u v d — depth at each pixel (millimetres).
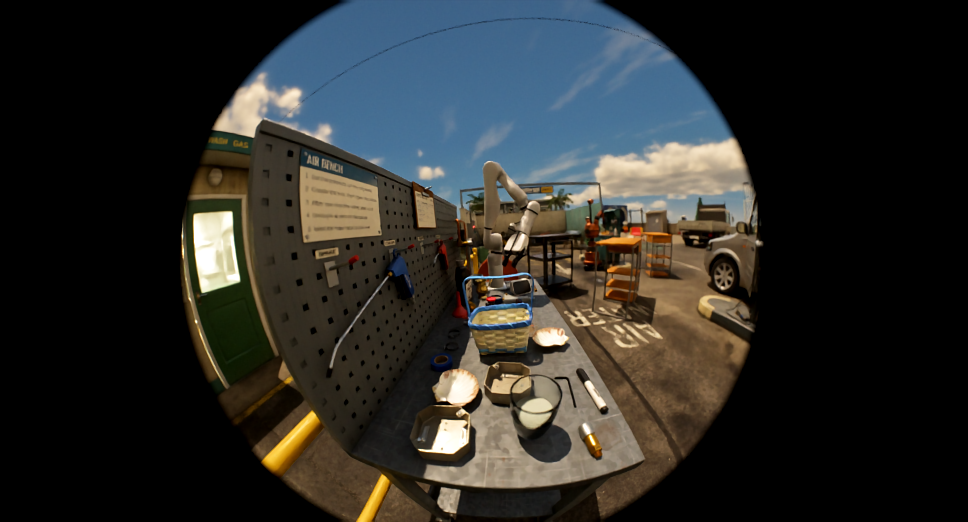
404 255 524
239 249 1152
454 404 321
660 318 1656
